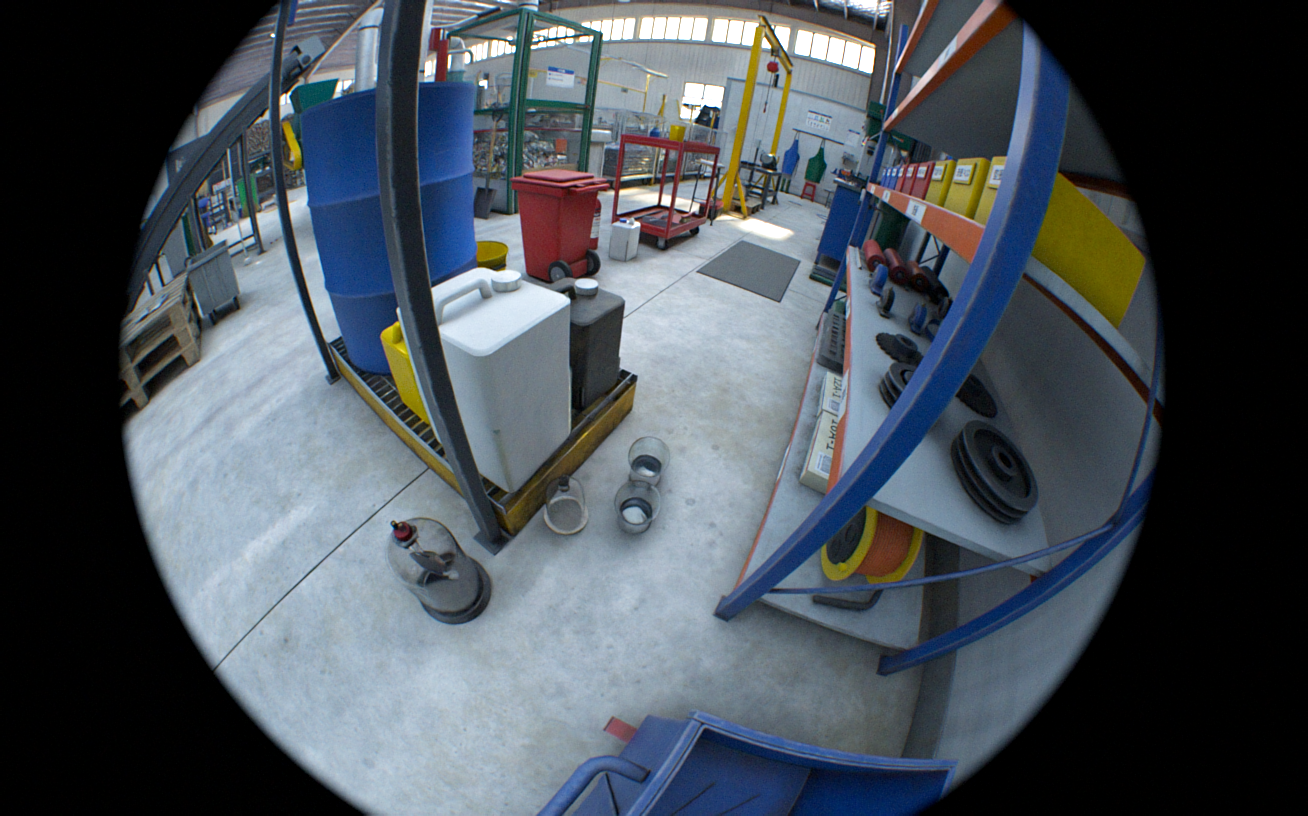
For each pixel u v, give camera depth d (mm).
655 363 1524
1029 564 299
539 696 543
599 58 2872
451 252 967
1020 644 307
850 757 181
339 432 977
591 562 833
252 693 233
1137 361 121
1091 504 298
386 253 796
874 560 584
